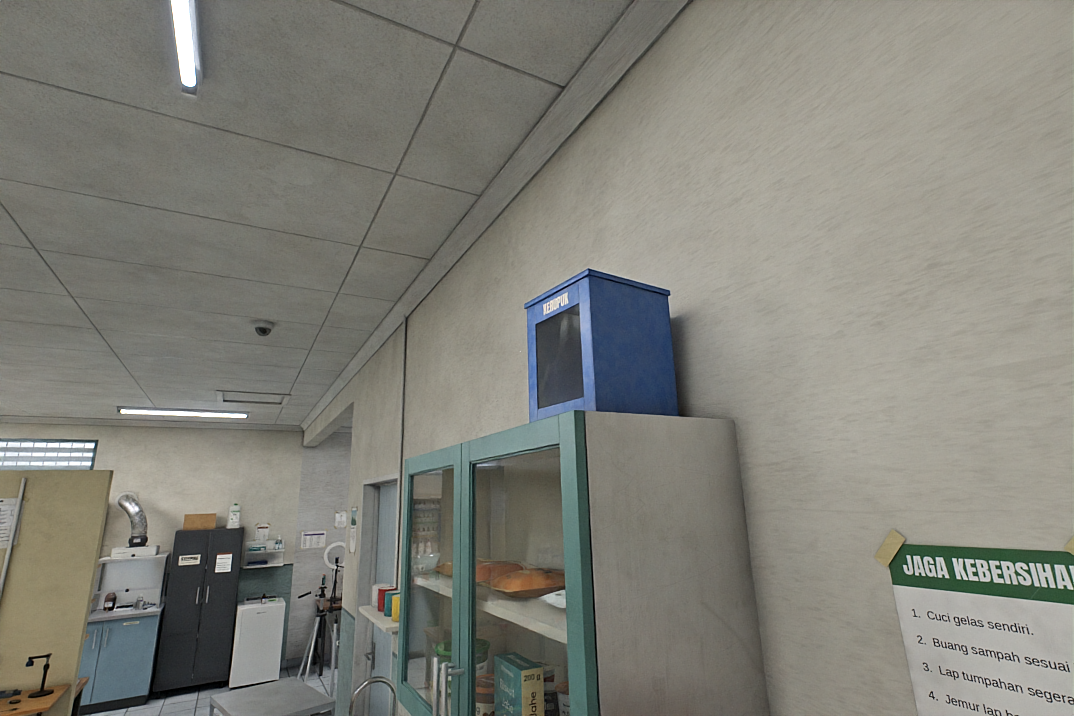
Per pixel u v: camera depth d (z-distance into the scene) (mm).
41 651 3374
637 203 1267
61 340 3549
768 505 881
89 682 5539
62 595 3473
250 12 1247
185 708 5573
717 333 1011
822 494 802
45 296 2832
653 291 1042
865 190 789
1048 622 574
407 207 2070
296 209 2065
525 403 1678
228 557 6421
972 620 629
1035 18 635
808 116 885
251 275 2638
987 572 622
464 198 2019
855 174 805
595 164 1448
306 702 2921
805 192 876
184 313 3123
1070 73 602
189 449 6865
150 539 6483
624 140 1339
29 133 1628
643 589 791
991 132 660
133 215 2082
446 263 2459
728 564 877
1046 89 619
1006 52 656
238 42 1326
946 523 662
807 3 909
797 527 833
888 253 752
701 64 1121
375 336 3581
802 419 842
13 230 2174
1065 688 559
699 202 1086
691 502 870
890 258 749
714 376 1008
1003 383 626
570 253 1520
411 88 1481
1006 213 639
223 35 1306
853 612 749
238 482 7030
